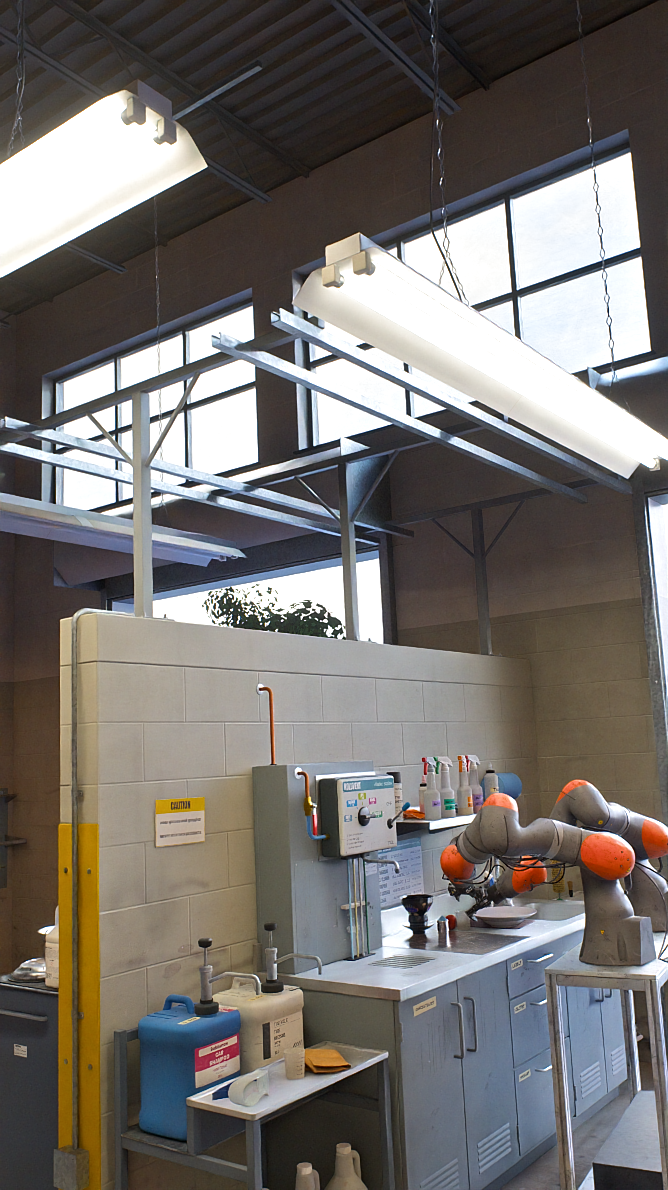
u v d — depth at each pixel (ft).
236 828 12.345
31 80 20.726
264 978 12.117
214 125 22.452
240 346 11.025
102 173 8.508
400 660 15.807
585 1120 14.753
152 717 11.486
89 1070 10.333
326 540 22.696
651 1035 10.753
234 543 19.877
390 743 15.277
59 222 9.307
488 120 21.392
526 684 19.240
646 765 17.922
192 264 26.610
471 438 20.831
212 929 11.793
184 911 11.480
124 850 10.906
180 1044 9.940
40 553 29.310
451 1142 11.442
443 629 20.764
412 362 10.246
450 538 20.889
